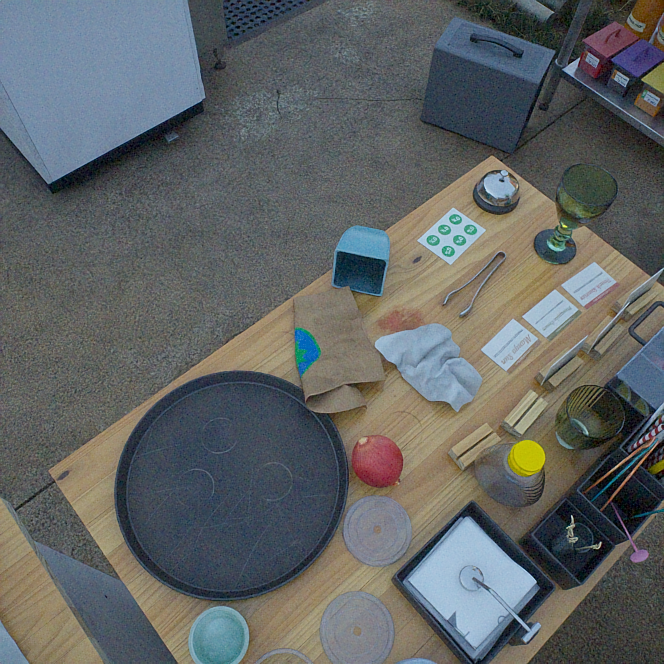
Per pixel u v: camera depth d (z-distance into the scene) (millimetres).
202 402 942
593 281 1074
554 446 930
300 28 2560
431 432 935
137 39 1844
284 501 874
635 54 2074
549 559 808
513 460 771
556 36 2523
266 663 781
